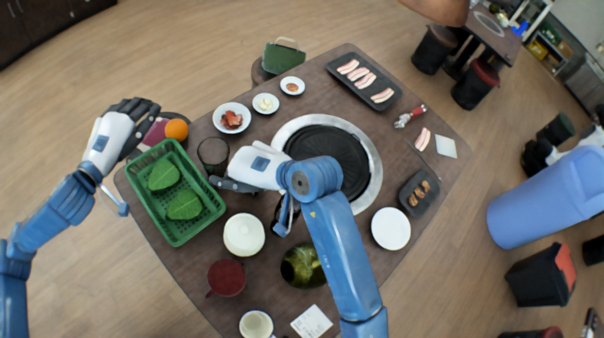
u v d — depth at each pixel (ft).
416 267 4.920
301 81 3.408
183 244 2.232
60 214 1.218
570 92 12.433
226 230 2.158
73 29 6.424
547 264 3.846
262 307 2.101
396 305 4.461
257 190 1.957
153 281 3.872
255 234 2.158
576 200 3.423
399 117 3.279
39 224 1.235
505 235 5.216
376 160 3.100
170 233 2.199
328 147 3.041
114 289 3.599
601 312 4.785
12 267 1.304
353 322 1.486
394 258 2.550
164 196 2.401
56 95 5.142
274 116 3.137
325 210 1.530
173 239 2.139
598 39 9.651
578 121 10.722
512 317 4.557
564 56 11.686
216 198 2.353
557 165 4.064
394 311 4.394
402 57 8.386
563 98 11.456
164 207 2.348
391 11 10.105
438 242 5.289
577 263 5.694
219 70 6.487
